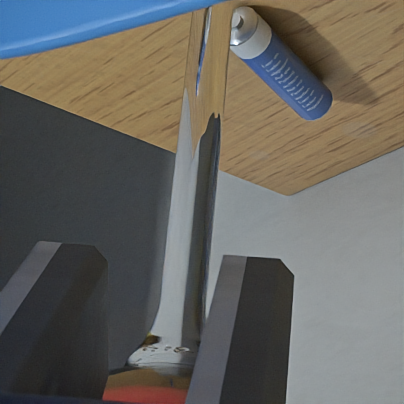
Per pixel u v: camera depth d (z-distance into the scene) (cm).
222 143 35.1
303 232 37.2
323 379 34.2
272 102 32.5
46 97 33.4
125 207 47.6
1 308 12.7
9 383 10.9
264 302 13.2
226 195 41.6
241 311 12.9
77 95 33.1
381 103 32.0
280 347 12.3
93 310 13.9
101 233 48.7
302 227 37.3
